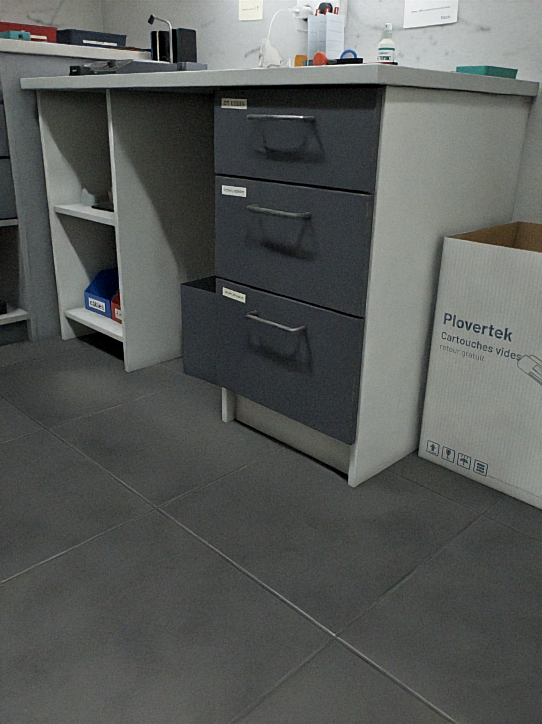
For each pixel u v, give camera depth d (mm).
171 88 1440
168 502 1251
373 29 1646
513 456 1269
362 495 1289
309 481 1333
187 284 1796
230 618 968
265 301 1338
